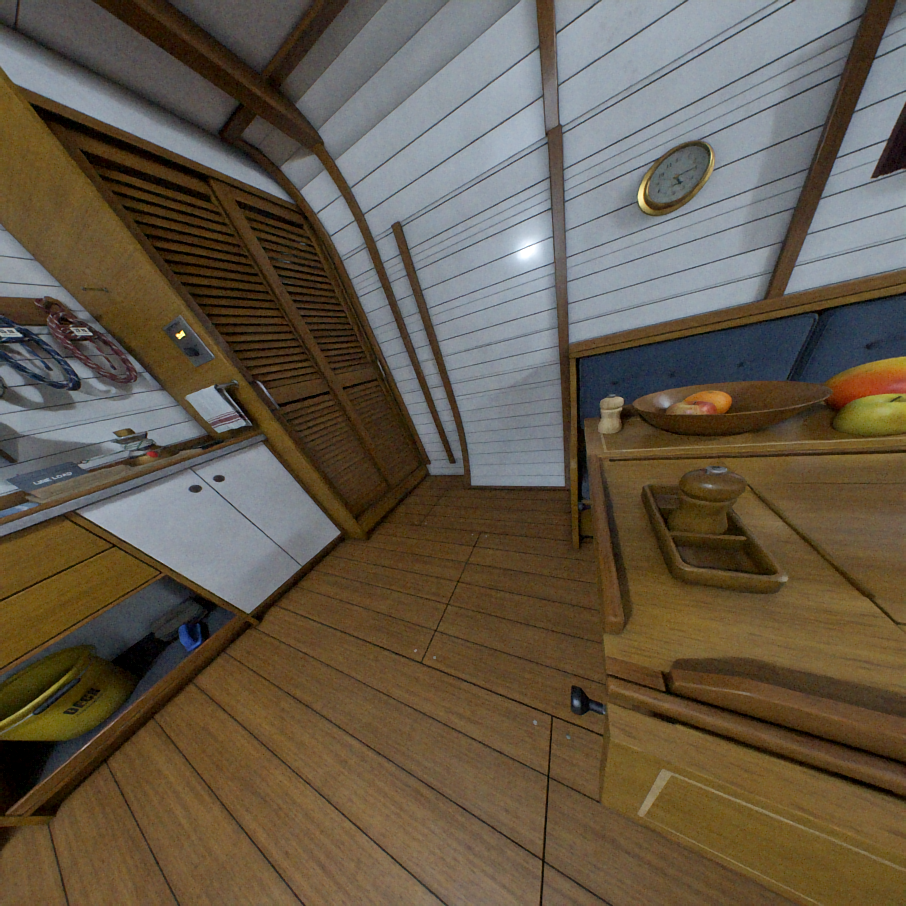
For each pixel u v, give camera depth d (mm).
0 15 541
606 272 979
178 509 885
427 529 1445
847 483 314
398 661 827
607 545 273
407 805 551
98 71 658
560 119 791
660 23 646
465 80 775
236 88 716
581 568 985
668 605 233
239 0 601
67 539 692
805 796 145
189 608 1122
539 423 1457
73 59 627
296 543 1252
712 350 813
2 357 783
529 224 967
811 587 220
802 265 814
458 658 794
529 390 1372
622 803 261
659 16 640
